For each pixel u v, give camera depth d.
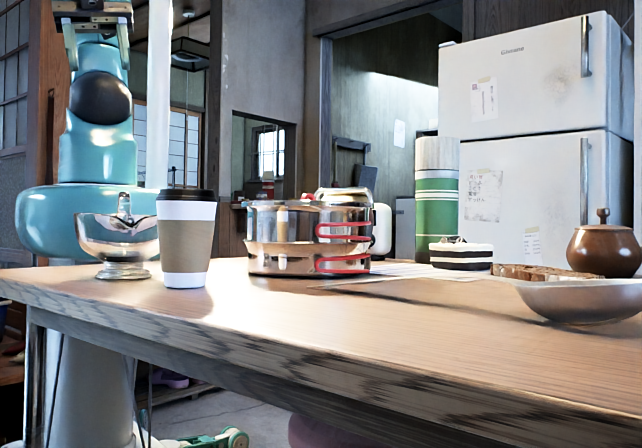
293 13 3.267
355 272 0.693
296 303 0.467
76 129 1.035
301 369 0.311
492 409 0.235
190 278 0.559
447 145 0.963
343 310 0.433
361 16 2.986
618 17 2.147
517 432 0.227
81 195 0.940
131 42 5.216
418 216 0.984
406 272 0.783
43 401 0.731
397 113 4.144
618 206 1.733
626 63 1.825
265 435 1.911
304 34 3.341
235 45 2.921
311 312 0.421
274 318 0.392
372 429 0.343
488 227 1.840
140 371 2.488
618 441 0.202
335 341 0.318
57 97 2.201
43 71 2.160
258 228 0.700
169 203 0.550
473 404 0.240
